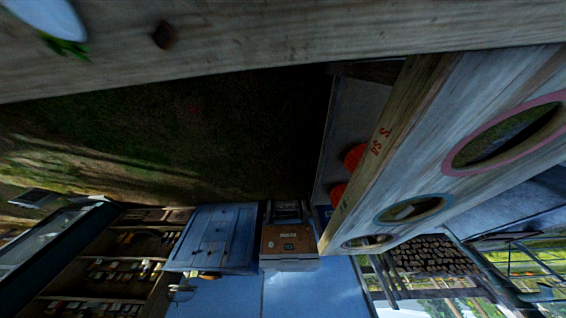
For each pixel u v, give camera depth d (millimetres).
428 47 136
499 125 950
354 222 559
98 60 144
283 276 1380
